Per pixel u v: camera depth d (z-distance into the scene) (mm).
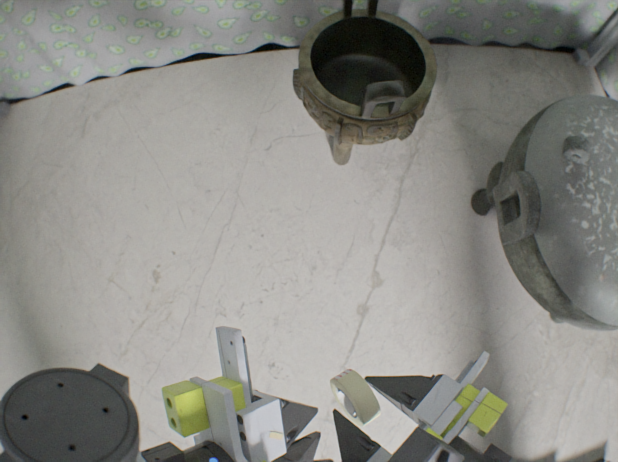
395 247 594
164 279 587
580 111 388
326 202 613
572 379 531
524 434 513
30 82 641
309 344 561
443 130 642
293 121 649
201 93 667
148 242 602
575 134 375
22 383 119
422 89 447
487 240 594
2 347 554
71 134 656
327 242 598
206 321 570
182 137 646
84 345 559
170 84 675
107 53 621
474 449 247
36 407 112
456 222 602
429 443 195
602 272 340
